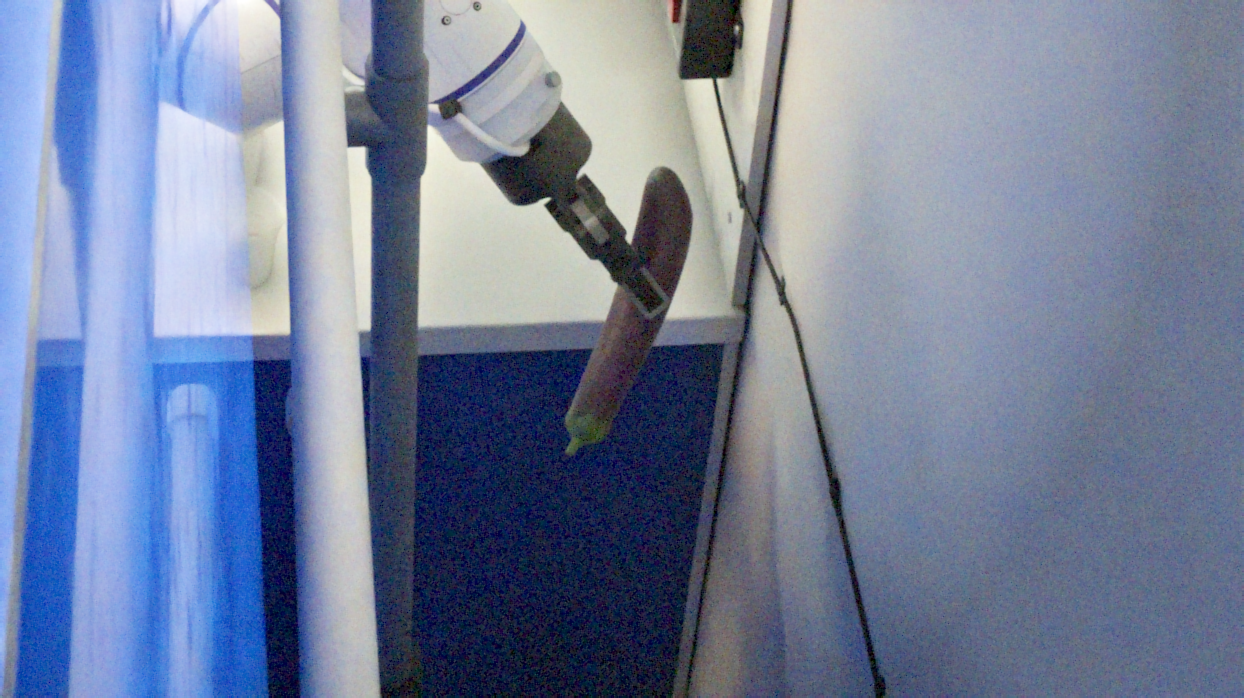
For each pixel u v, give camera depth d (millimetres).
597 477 2055
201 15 833
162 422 492
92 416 317
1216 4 932
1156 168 1005
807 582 1727
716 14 1855
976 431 1287
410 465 1793
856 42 1545
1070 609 1126
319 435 909
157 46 522
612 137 2081
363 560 869
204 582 690
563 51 2169
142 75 461
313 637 841
